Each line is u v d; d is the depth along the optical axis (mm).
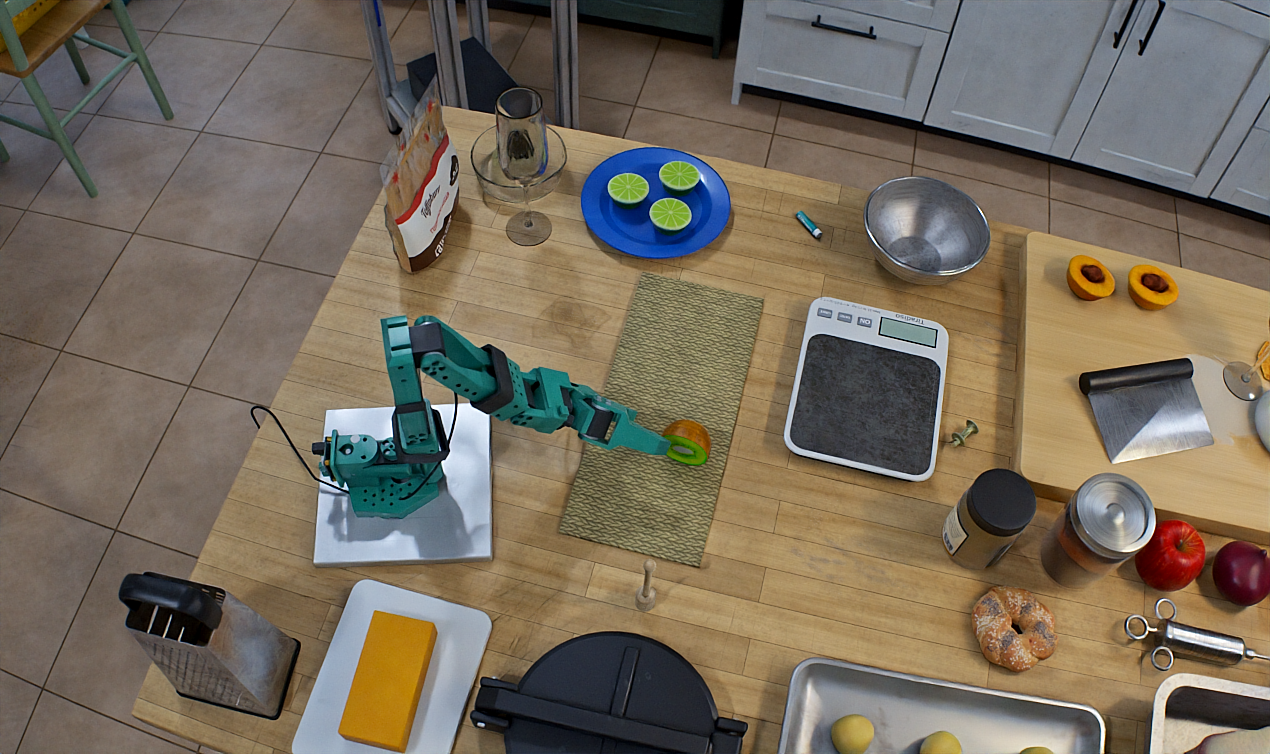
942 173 2601
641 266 1261
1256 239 2520
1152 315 1196
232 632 858
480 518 1066
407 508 1055
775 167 2597
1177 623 989
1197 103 2225
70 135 2665
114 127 2677
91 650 1902
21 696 1841
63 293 2370
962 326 1220
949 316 1228
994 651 985
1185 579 998
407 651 963
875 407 1133
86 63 2831
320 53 2825
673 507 1086
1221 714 944
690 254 1272
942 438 1138
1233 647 969
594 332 1208
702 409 1150
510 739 926
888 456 1101
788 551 1065
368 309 1223
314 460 1115
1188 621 1019
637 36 2864
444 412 1132
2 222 2497
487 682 943
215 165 2592
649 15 2698
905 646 1010
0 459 2124
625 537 1068
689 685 956
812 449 1104
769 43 2478
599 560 1058
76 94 2757
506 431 1137
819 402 1136
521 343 1199
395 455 1019
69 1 2290
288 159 2601
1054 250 1246
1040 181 2598
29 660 1882
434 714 960
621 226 1288
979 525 982
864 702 979
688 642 1013
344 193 2537
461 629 1007
